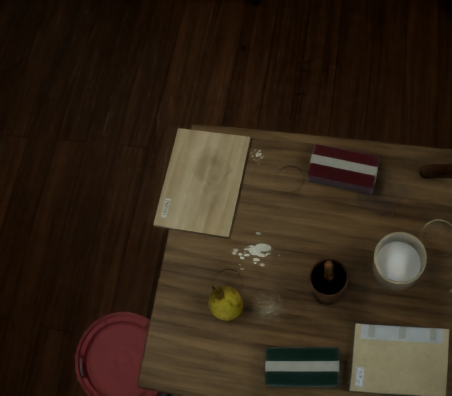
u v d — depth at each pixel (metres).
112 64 2.693
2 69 2.797
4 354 2.302
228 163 1.467
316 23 2.598
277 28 2.620
